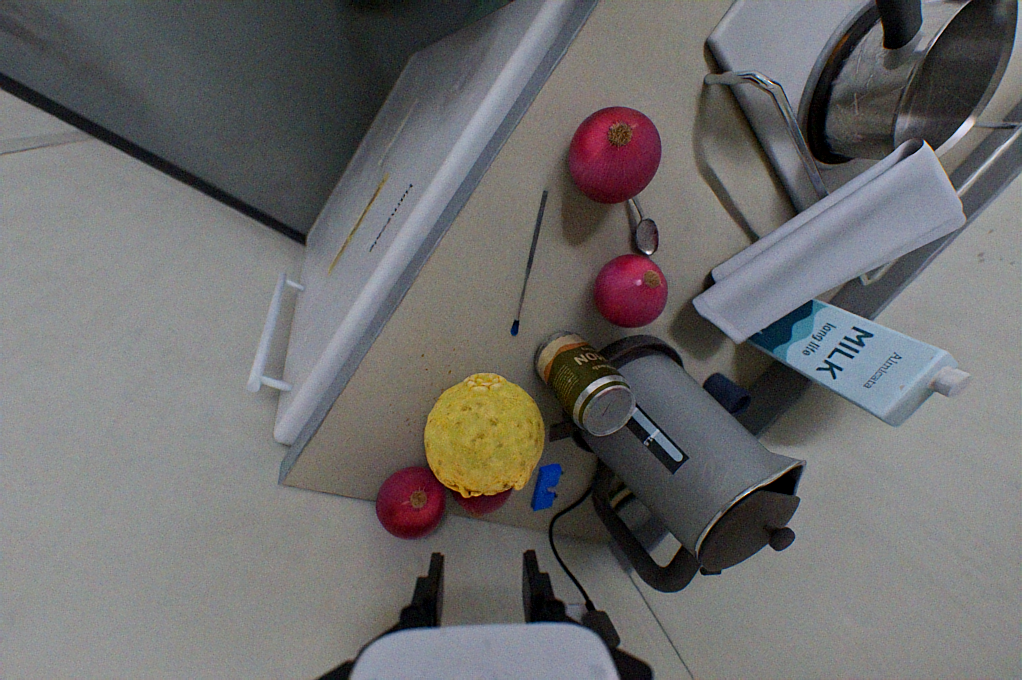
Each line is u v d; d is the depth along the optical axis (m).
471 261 0.377
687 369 0.583
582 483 0.621
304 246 1.053
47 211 0.551
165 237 0.674
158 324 0.500
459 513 0.545
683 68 0.364
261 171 1.007
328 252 0.674
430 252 0.357
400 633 0.161
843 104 0.396
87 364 0.399
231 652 0.286
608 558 0.711
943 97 0.422
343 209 0.753
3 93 0.743
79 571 0.274
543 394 0.496
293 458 0.409
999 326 0.505
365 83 1.001
